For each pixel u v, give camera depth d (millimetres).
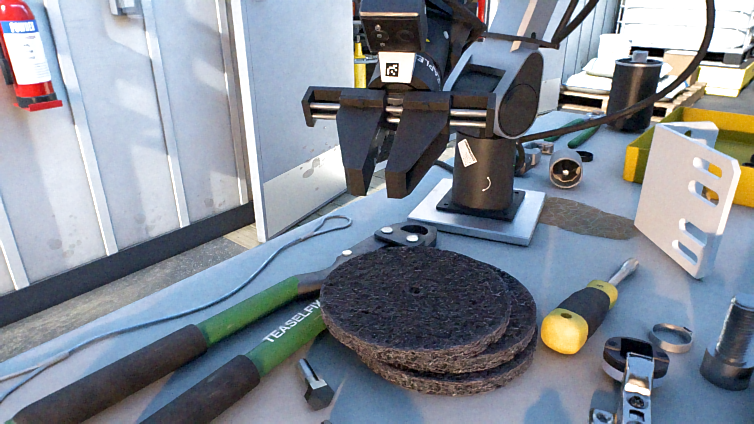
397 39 378
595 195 693
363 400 363
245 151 2358
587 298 425
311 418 349
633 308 461
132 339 425
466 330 372
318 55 2352
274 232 2310
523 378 382
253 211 2468
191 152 2150
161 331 434
